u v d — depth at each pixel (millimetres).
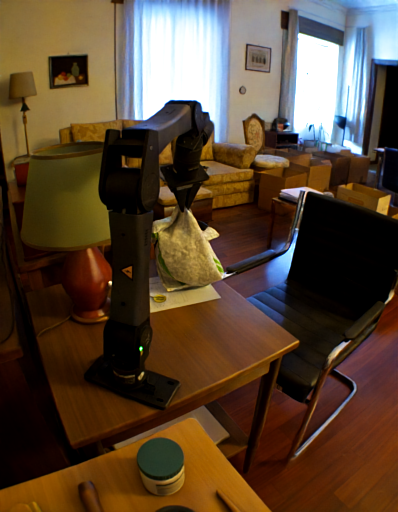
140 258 533
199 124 667
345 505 924
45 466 805
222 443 985
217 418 1075
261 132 3932
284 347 737
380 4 4409
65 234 611
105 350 596
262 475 1067
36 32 3006
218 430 1014
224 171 3470
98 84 3683
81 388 618
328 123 6209
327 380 1482
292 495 984
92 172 612
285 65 4876
